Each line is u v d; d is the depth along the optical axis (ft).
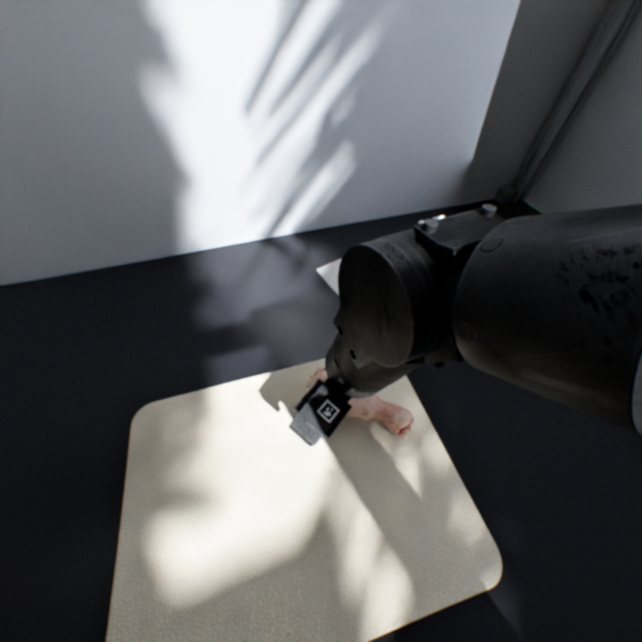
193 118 1.286
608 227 0.228
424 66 1.383
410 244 0.380
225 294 1.571
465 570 0.871
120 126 1.242
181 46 1.116
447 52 1.368
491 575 0.865
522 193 2.072
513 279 0.266
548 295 0.239
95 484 1.027
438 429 1.131
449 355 0.399
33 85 1.095
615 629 0.813
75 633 0.815
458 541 0.911
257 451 1.075
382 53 1.300
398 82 1.401
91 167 1.323
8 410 1.193
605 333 0.208
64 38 1.031
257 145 1.437
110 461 1.071
